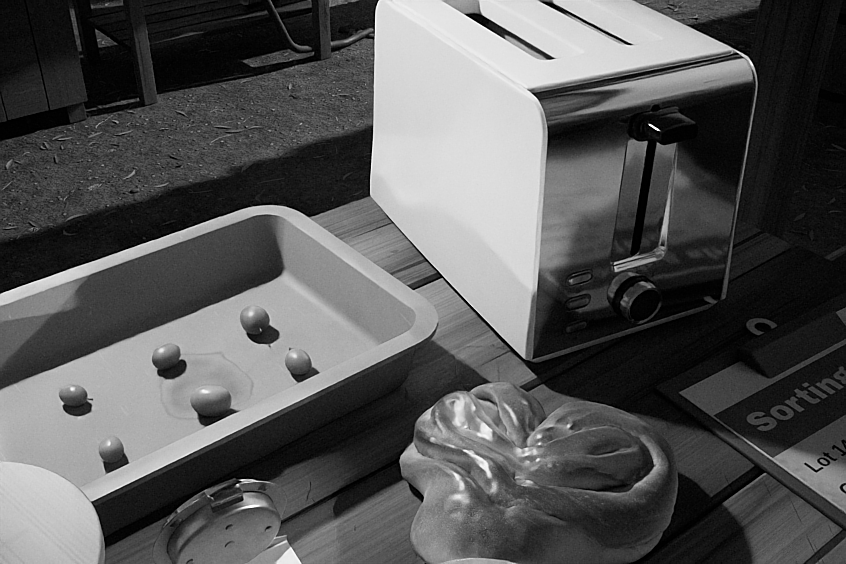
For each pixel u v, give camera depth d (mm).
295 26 3777
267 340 669
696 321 699
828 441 588
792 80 1500
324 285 700
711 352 669
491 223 628
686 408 614
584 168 575
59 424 597
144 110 3098
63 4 2814
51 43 2844
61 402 614
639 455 518
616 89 569
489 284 649
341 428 602
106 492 488
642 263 636
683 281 662
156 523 536
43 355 650
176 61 3453
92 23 3260
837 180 2730
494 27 725
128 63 3431
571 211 586
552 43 633
